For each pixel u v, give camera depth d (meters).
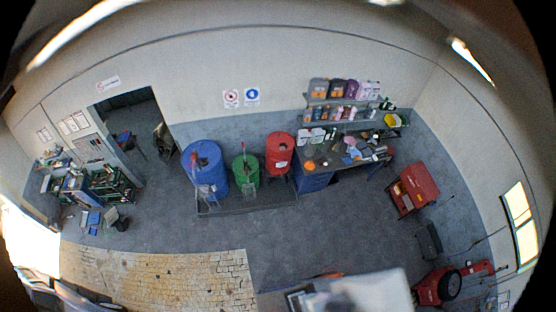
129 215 2.632
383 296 0.547
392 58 1.956
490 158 1.274
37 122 0.937
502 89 0.834
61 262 1.322
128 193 2.714
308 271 2.414
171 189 3.124
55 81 0.850
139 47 1.233
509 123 0.825
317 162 2.650
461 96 1.714
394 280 0.590
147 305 1.668
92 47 0.935
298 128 2.762
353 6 1.358
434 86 2.257
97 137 1.793
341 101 2.193
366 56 1.911
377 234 2.800
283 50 1.725
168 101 1.856
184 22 1.225
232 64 1.734
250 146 2.851
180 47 1.413
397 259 2.449
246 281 2.265
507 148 0.912
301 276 2.360
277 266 2.454
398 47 1.765
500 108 0.961
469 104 1.583
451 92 1.908
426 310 1.605
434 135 2.492
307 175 2.538
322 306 0.828
